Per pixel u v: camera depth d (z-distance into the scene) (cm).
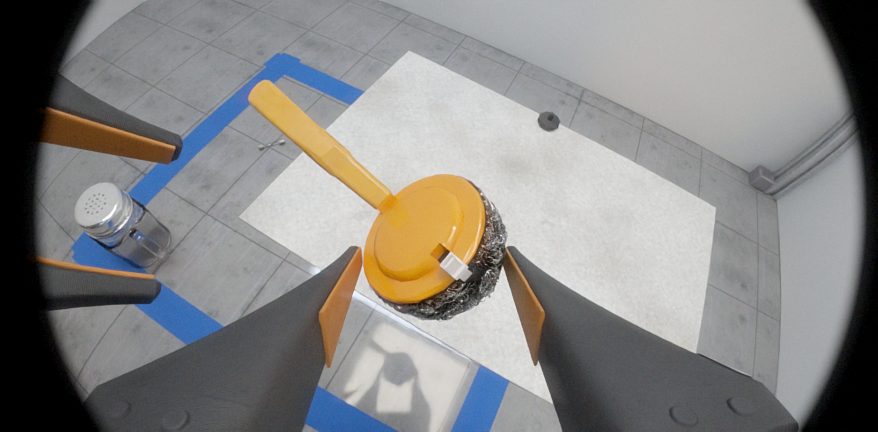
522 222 44.3
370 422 31.7
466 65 57.7
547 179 48.2
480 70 57.6
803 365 35.9
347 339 35.0
